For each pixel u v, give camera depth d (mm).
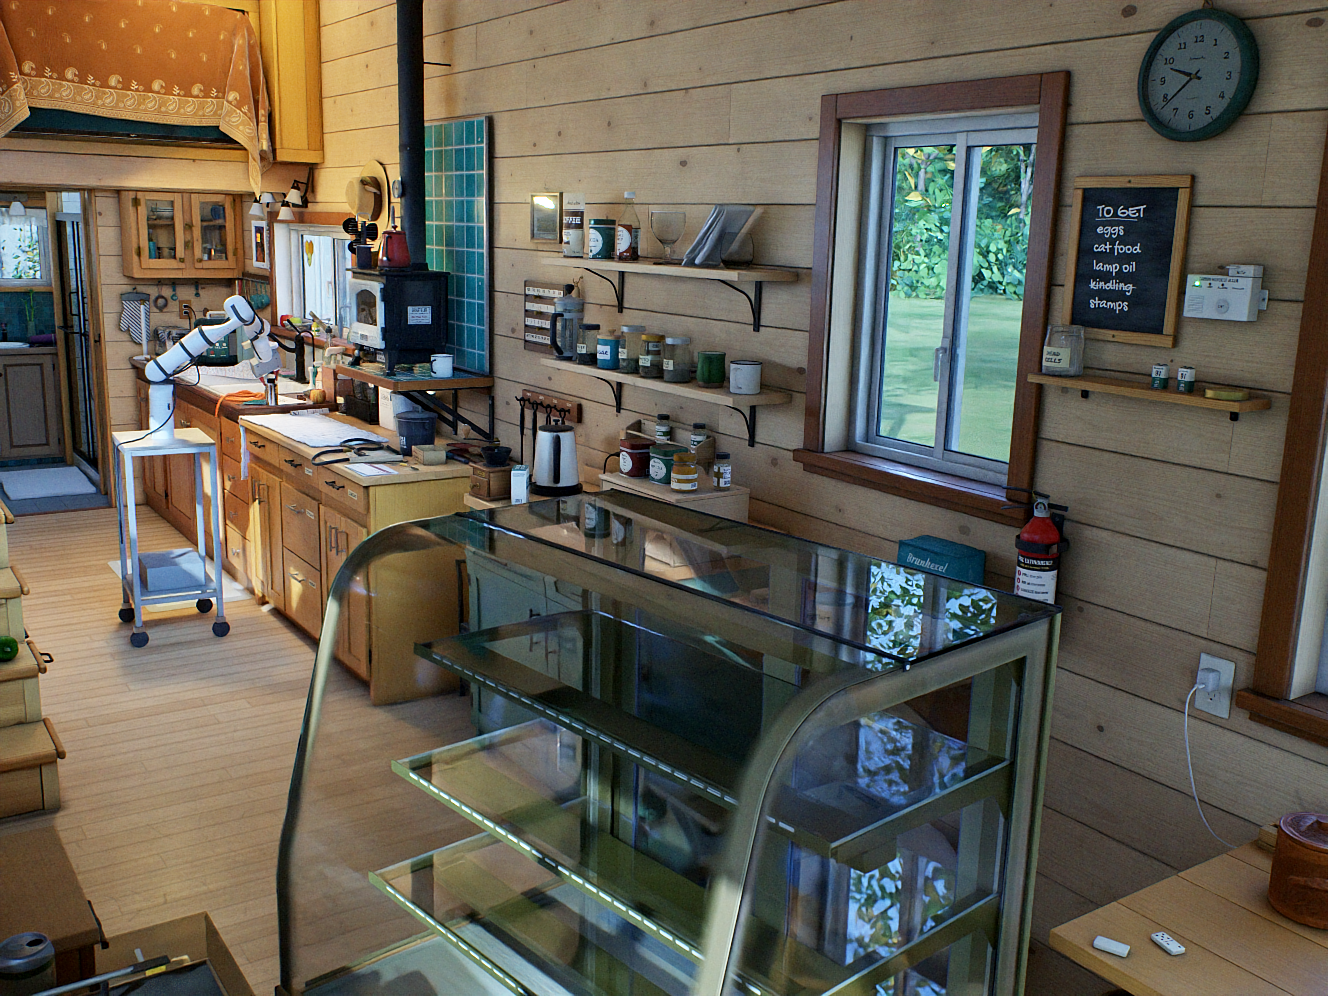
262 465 5572
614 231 3884
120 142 5905
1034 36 2671
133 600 5226
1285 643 2319
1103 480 2635
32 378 8732
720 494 3348
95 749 4242
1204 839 2519
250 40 6051
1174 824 2574
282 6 6021
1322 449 2245
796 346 3411
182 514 6933
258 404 5838
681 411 3894
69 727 4415
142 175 5969
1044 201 2668
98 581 6152
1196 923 1946
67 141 5751
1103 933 1911
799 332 3395
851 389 3371
